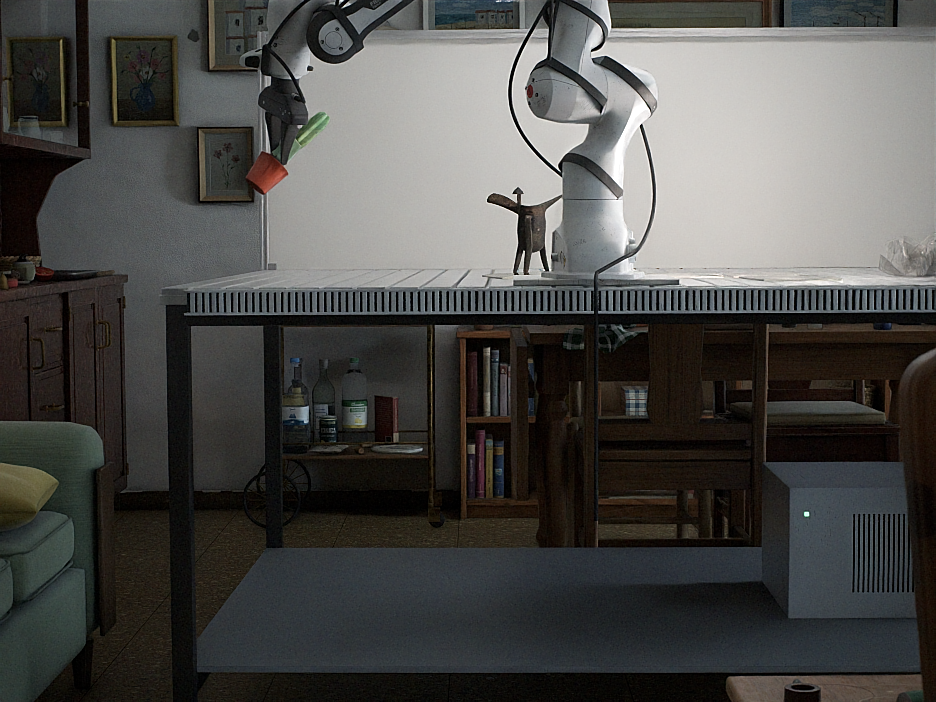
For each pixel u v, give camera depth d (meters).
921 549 0.885
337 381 6.497
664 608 3.707
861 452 5.128
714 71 4.378
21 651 3.312
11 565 3.395
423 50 4.391
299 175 4.420
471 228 4.419
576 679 4.046
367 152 4.412
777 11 6.394
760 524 4.576
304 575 4.081
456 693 3.930
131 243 6.465
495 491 6.298
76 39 6.214
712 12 6.378
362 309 3.108
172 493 3.178
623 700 3.864
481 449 6.290
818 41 4.366
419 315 3.145
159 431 6.513
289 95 3.452
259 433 6.512
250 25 6.395
